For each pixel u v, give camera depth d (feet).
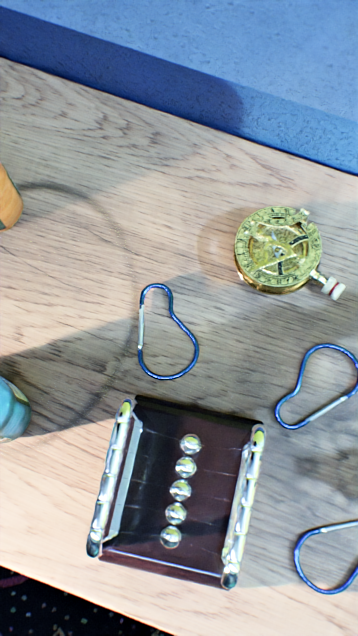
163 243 2.367
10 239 2.381
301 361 2.282
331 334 2.296
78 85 2.483
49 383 2.286
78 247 2.371
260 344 2.295
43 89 2.482
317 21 2.181
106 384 2.282
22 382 2.289
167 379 2.264
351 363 2.277
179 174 2.412
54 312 2.330
